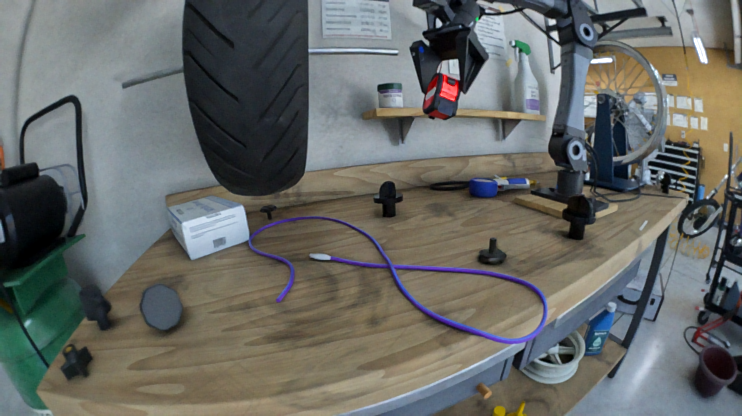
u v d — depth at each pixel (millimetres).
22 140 283
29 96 294
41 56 279
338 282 322
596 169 515
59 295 285
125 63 454
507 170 931
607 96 638
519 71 792
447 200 654
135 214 567
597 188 702
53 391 87
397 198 531
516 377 846
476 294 275
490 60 829
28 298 196
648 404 618
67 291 315
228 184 291
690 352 715
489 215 524
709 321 801
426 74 486
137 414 123
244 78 195
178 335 216
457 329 226
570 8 383
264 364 193
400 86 641
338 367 193
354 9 642
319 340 224
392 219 541
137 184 554
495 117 751
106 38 400
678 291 1211
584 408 768
